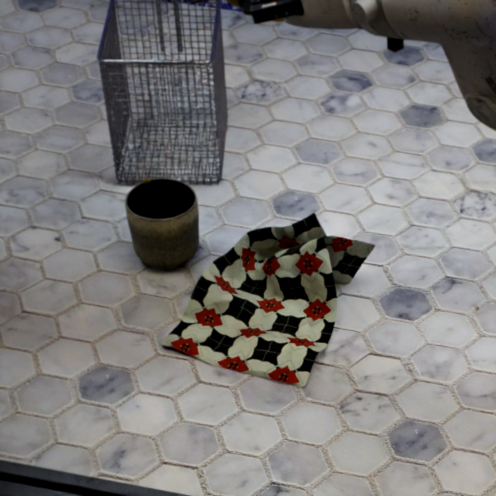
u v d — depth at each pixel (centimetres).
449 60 100.5
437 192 151.0
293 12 107.7
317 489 117.8
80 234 142.8
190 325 132.3
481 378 129.0
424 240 144.5
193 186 149.9
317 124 160.1
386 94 165.6
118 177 148.4
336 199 149.2
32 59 168.2
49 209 145.7
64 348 129.7
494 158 156.4
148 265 139.4
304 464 119.9
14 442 120.4
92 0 179.7
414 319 134.9
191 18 177.3
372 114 162.2
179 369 128.2
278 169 153.0
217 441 121.5
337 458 120.6
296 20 108.8
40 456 119.3
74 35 172.9
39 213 145.1
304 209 147.6
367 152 156.2
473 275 140.5
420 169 154.2
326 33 175.9
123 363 128.5
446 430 123.8
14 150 153.6
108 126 157.9
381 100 164.6
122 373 127.5
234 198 148.6
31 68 166.6
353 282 138.8
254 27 176.3
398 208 148.5
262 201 148.4
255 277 138.3
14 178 149.6
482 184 152.5
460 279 139.9
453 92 166.6
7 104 160.5
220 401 125.3
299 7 107.5
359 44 174.2
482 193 151.2
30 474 112.4
